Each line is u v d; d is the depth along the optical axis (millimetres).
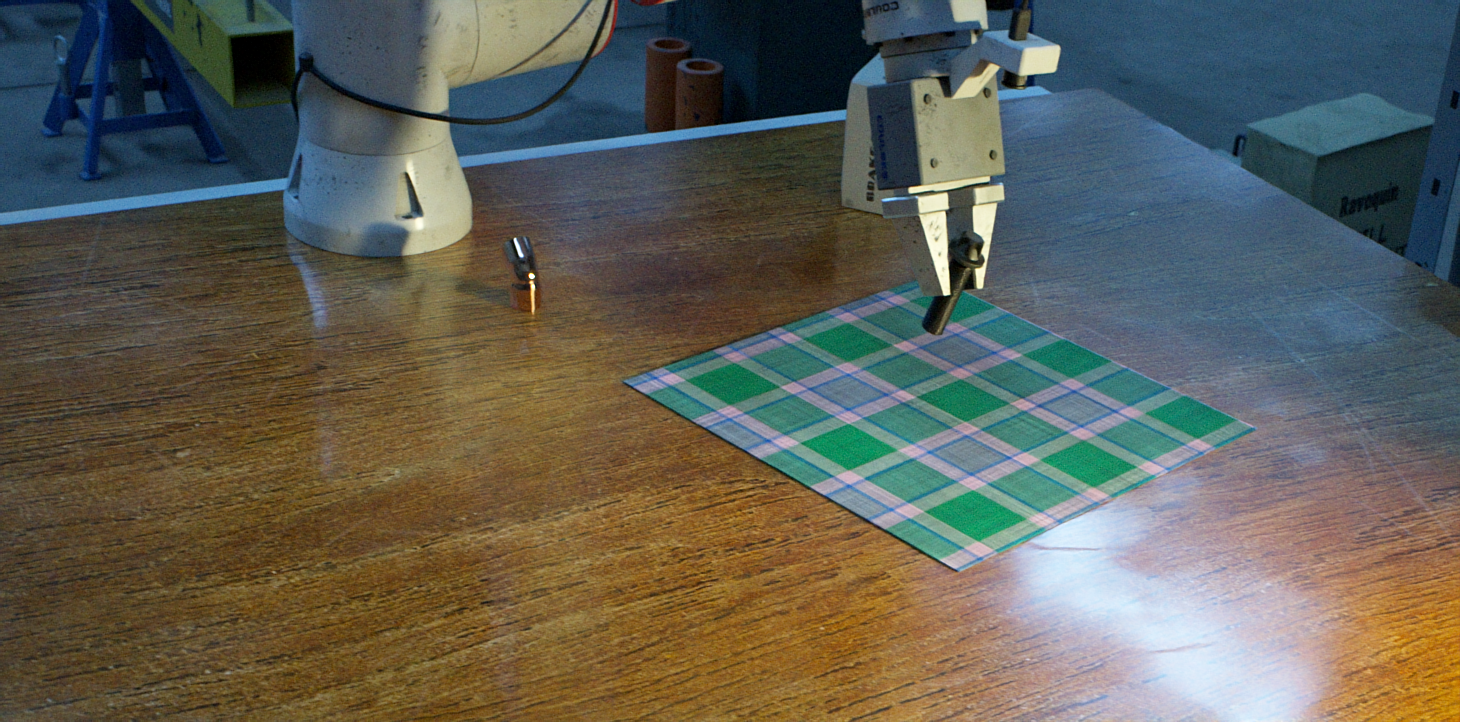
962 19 1358
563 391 1519
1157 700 1257
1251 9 5098
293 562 1301
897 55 1374
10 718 1147
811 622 1295
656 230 1774
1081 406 1567
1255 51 4824
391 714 1180
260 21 3047
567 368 1549
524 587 1300
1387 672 1304
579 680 1223
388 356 1541
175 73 3697
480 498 1384
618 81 4292
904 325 1657
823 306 1677
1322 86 4656
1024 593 1344
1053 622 1319
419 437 1445
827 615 1303
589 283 1675
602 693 1214
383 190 1665
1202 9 5063
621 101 4197
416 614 1265
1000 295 1724
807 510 1408
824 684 1241
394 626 1252
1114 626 1321
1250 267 1818
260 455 1406
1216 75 4656
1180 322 1711
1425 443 1569
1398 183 3163
